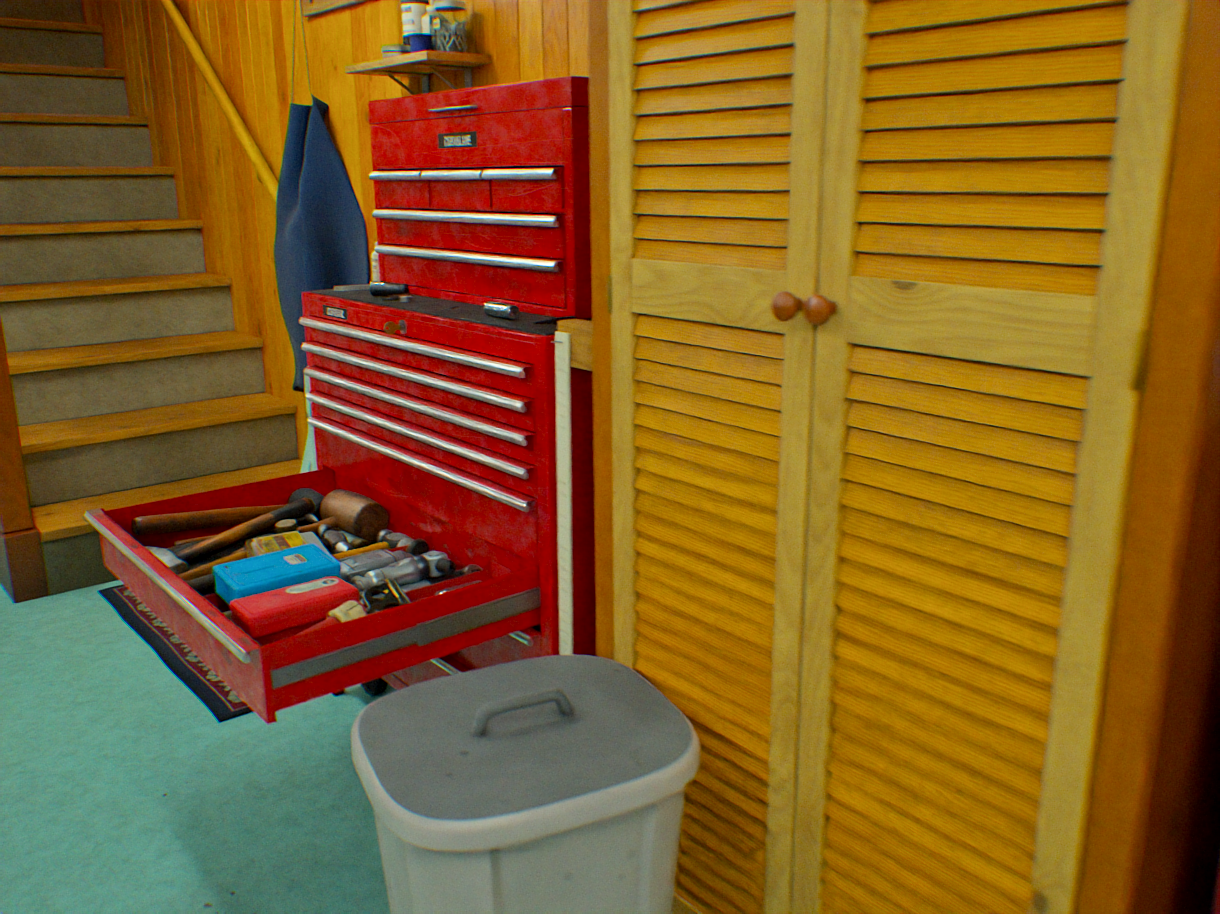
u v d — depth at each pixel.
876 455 1.104
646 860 1.232
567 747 1.234
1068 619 0.962
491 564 1.797
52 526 2.974
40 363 3.292
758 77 1.139
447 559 1.750
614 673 1.420
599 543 1.510
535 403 1.573
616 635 1.510
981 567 1.030
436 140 1.900
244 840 1.882
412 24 2.481
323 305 2.087
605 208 1.371
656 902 1.263
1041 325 0.934
